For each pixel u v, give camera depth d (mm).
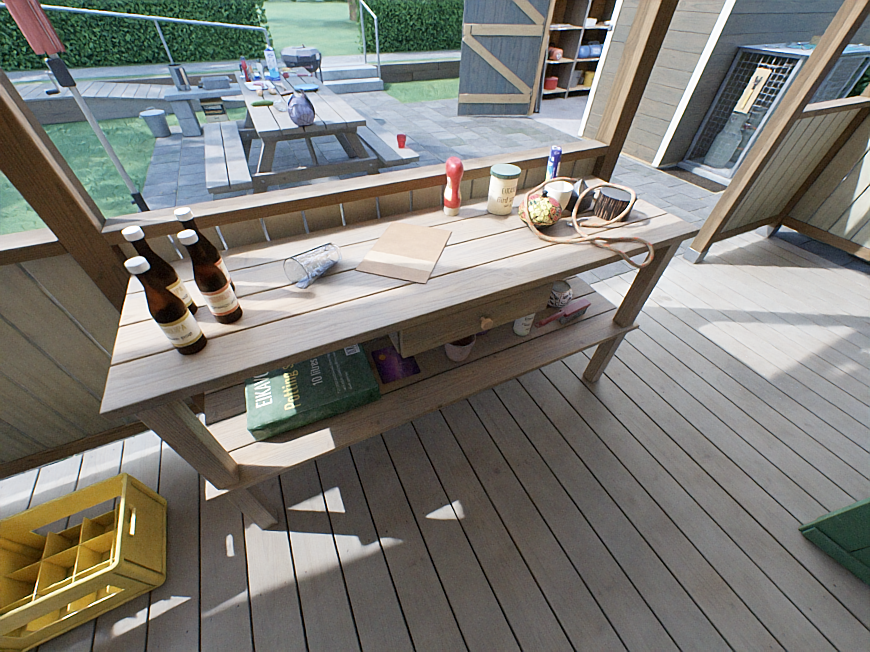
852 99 2126
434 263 1009
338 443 1100
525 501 1362
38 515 1094
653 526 1304
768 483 1423
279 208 1051
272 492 1372
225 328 814
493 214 1234
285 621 1097
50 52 1869
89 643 1055
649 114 3762
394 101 5923
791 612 1129
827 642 1079
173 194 3258
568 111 5580
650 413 1650
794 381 1795
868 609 1137
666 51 3449
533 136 4648
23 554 1148
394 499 1360
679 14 3266
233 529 1278
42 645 1050
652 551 1246
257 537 1261
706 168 3769
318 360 1230
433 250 1057
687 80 3360
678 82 3433
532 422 1607
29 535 1129
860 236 2392
